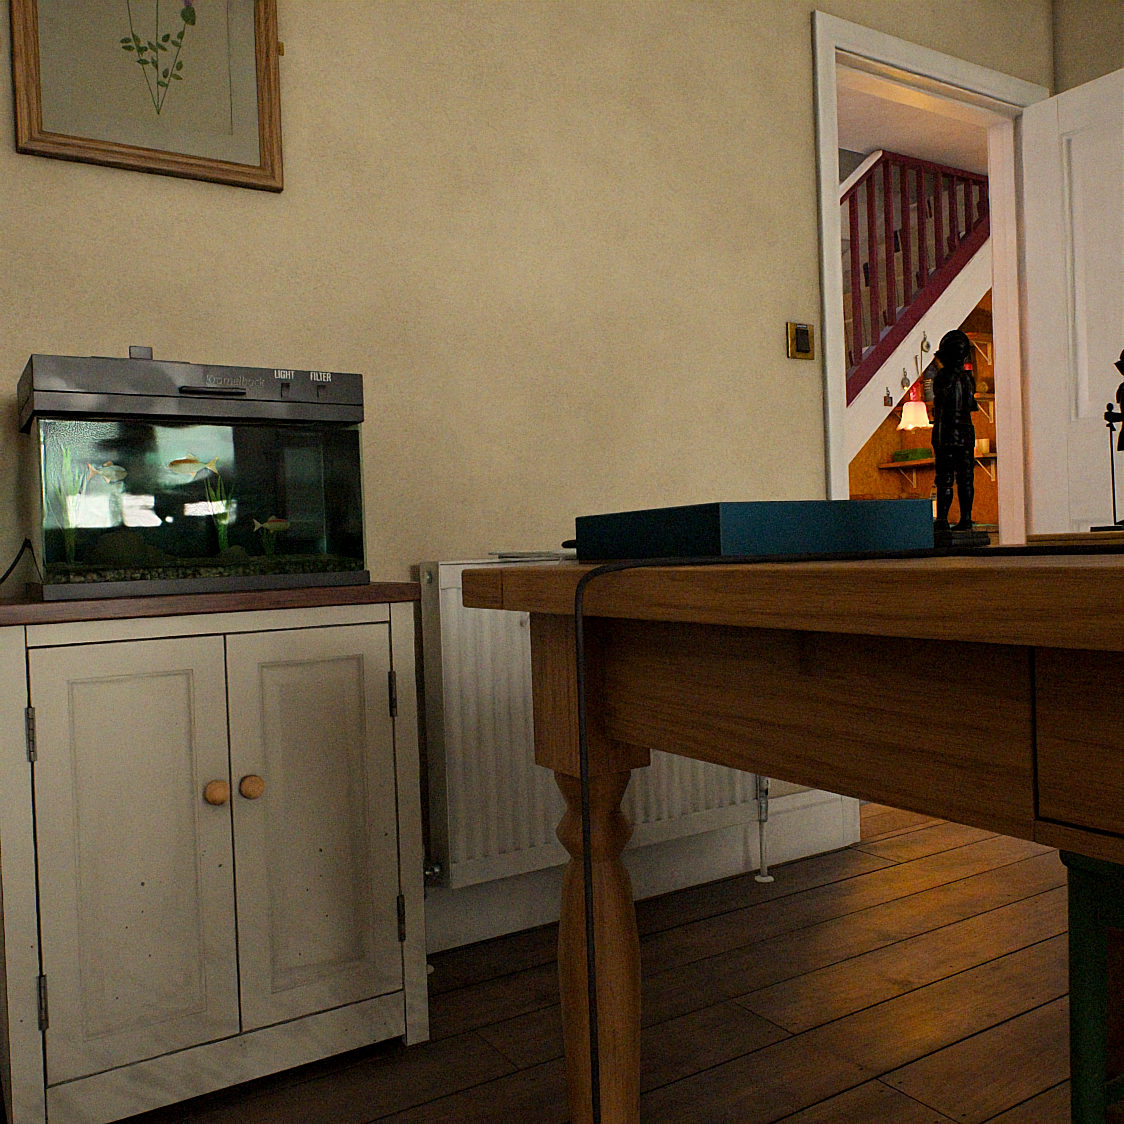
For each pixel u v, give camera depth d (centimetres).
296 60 185.8
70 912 134.6
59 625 134.2
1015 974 177.6
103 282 168.6
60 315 165.2
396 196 195.8
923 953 187.9
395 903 158.4
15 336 161.8
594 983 70.4
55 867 133.7
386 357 194.5
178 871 142.0
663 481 228.7
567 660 82.1
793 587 54.9
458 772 188.1
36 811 132.6
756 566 60.5
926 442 565.9
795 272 250.3
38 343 163.5
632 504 224.2
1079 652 47.8
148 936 139.9
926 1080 144.2
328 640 153.1
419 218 198.2
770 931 201.3
